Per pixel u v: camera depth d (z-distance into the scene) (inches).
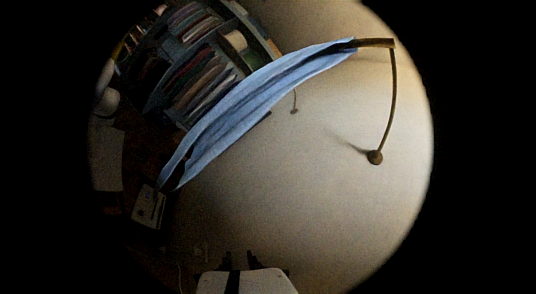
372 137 6.68
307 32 23.66
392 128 5.07
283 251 5.50
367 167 5.81
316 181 8.45
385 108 6.46
